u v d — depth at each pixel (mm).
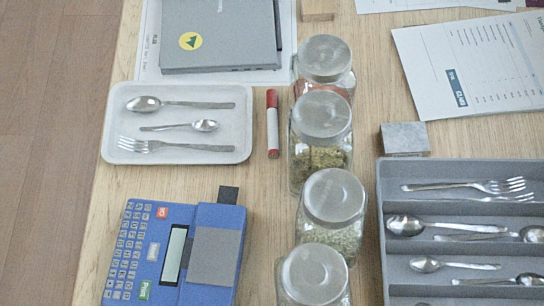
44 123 2193
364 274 1119
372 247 1143
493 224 1159
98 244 1151
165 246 1101
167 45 1336
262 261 1132
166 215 1127
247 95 1276
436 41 1353
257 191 1198
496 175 1196
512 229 1154
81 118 2201
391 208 1152
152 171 1221
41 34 2380
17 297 1901
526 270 1117
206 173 1218
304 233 1092
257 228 1162
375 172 1158
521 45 1345
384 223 1161
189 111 1283
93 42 2361
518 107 1271
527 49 1340
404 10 1405
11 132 2176
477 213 1160
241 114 1278
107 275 1123
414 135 1227
